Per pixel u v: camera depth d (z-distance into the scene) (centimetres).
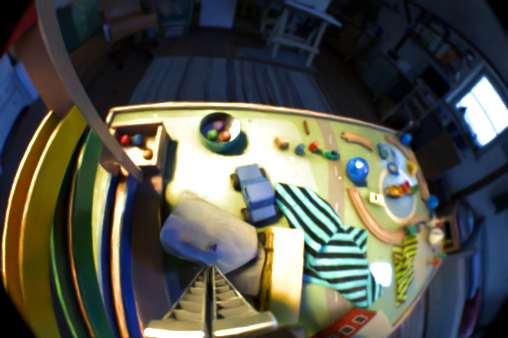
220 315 6.5
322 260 28.9
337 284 26.2
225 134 34.2
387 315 24.3
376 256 32.9
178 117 36.3
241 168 31.0
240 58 153.6
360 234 34.6
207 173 32.0
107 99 87.3
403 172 55.0
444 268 70.5
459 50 58.7
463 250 57.4
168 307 17.3
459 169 109.2
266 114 44.6
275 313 17.2
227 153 35.4
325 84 177.6
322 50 264.1
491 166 55.3
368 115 177.6
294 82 154.9
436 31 79.1
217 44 160.9
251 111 43.6
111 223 17.5
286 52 196.0
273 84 141.7
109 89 91.8
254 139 39.2
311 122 48.7
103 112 81.7
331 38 283.5
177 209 21.7
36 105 53.4
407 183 46.3
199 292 8.9
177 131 34.5
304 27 354.7
